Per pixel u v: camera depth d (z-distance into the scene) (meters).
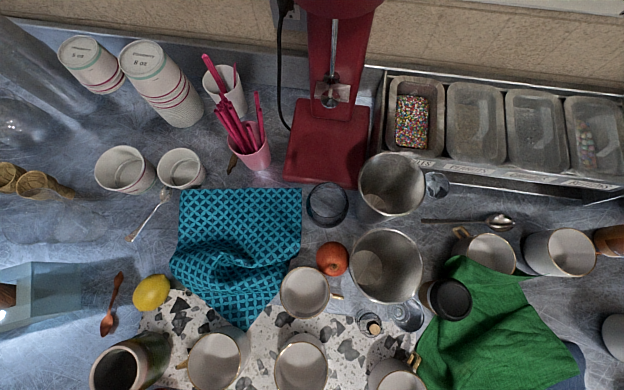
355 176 0.544
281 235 0.523
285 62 0.570
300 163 0.551
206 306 0.509
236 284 0.474
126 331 0.499
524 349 0.465
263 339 0.493
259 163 0.545
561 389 0.463
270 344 0.491
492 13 0.434
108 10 0.535
